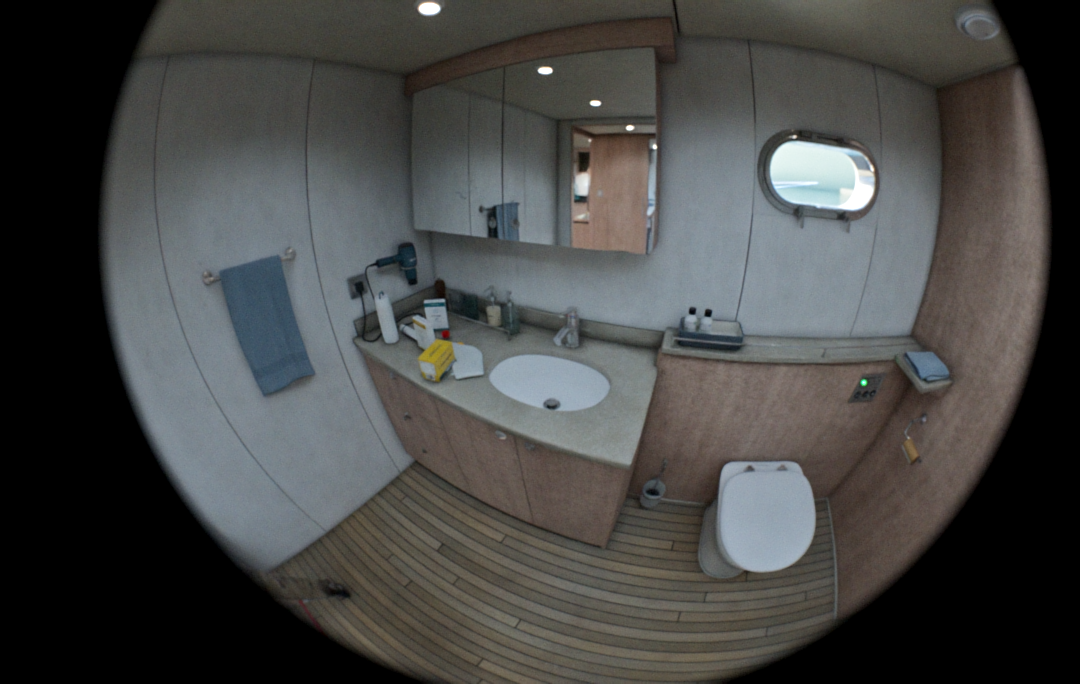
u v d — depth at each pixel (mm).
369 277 1000
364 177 949
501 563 624
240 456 285
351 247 917
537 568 620
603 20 715
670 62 803
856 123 603
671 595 439
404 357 854
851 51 514
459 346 961
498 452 716
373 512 701
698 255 893
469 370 829
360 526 588
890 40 347
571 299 1091
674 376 856
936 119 418
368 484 797
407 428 951
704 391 825
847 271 694
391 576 396
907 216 558
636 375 839
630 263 983
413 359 852
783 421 726
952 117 332
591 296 1058
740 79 739
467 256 1247
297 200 685
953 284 369
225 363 370
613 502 597
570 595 488
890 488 291
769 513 495
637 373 849
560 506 688
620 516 903
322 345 768
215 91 307
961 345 264
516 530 814
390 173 1068
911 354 452
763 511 512
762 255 813
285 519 307
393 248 1117
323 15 419
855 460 587
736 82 746
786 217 764
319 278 784
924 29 207
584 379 949
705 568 529
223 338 385
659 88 811
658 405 896
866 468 502
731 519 527
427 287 1317
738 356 753
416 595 348
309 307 733
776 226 781
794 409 706
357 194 927
